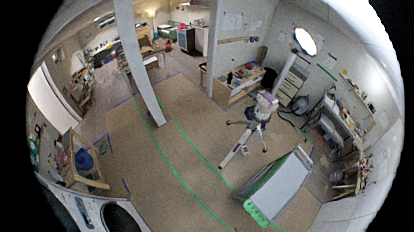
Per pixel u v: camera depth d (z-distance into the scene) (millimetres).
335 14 411
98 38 2550
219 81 1962
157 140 1764
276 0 1368
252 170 1610
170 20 4547
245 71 2238
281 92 2286
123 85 2484
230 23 1383
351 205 424
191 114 2124
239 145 1344
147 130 1844
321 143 1923
